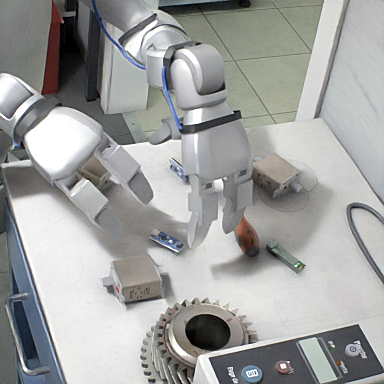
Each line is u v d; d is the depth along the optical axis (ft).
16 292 4.356
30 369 3.396
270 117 9.041
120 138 8.504
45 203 3.743
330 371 2.354
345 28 4.231
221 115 3.289
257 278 3.581
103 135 3.296
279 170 3.940
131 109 8.810
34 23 3.667
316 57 4.486
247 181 3.437
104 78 8.551
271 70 9.672
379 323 2.505
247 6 10.603
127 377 3.146
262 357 2.366
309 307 3.499
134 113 8.814
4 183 3.840
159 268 3.481
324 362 2.374
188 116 3.281
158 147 4.103
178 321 3.139
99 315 3.340
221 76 3.279
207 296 3.478
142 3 3.820
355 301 3.551
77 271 3.488
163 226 3.732
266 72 9.630
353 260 3.721
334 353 2.404
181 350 3.050
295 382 2.316
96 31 8.287
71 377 3.113
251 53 9.871
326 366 2.365
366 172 4.270
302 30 10.383
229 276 3.570
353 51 4.198
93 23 8.210
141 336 3.292
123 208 3.781
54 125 3.250
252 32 10.203
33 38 3.702
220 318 3.175
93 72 8.616
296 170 3.955
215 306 3.211
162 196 3.865
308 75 4.602
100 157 3.294
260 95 9.301
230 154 3.313
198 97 3.231
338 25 4.233
